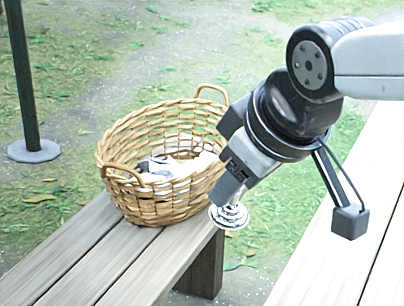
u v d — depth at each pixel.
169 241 1.606
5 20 3.594
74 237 1.570
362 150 1.475
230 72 3.524
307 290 1.071
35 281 1.438
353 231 0.557
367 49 0.442
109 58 3.428
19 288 1.416
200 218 1.698
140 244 1.582
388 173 1.410
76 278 1.462
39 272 1.462
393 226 1.253
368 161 1.439
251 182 0.574
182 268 1.552
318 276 1.103
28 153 2.615
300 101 0.515
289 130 0.533
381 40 0.433
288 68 0.504
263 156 0.555
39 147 2.637
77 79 3.194
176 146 1.877
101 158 1.569
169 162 1.785
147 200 1.550
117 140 1.699
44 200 2.408
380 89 0.446
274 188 2.687
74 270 1.481
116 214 1.662
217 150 1.872
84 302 1.407
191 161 1.744
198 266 2.051
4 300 1.384
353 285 1.097
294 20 4.308
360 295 1.092
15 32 2.387
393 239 1.219
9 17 2.360
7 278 1.435
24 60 2.446
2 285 1.417
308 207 2.613
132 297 1.437
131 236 1.601
